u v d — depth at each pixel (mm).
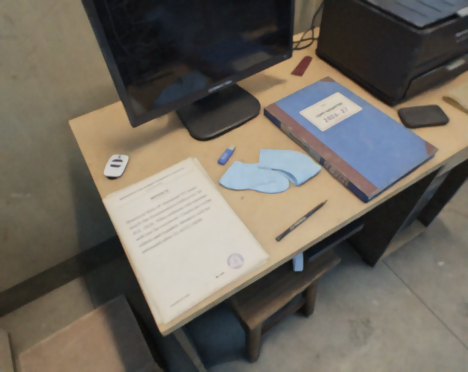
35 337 1248
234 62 748
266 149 750
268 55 792
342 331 1214
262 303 831
